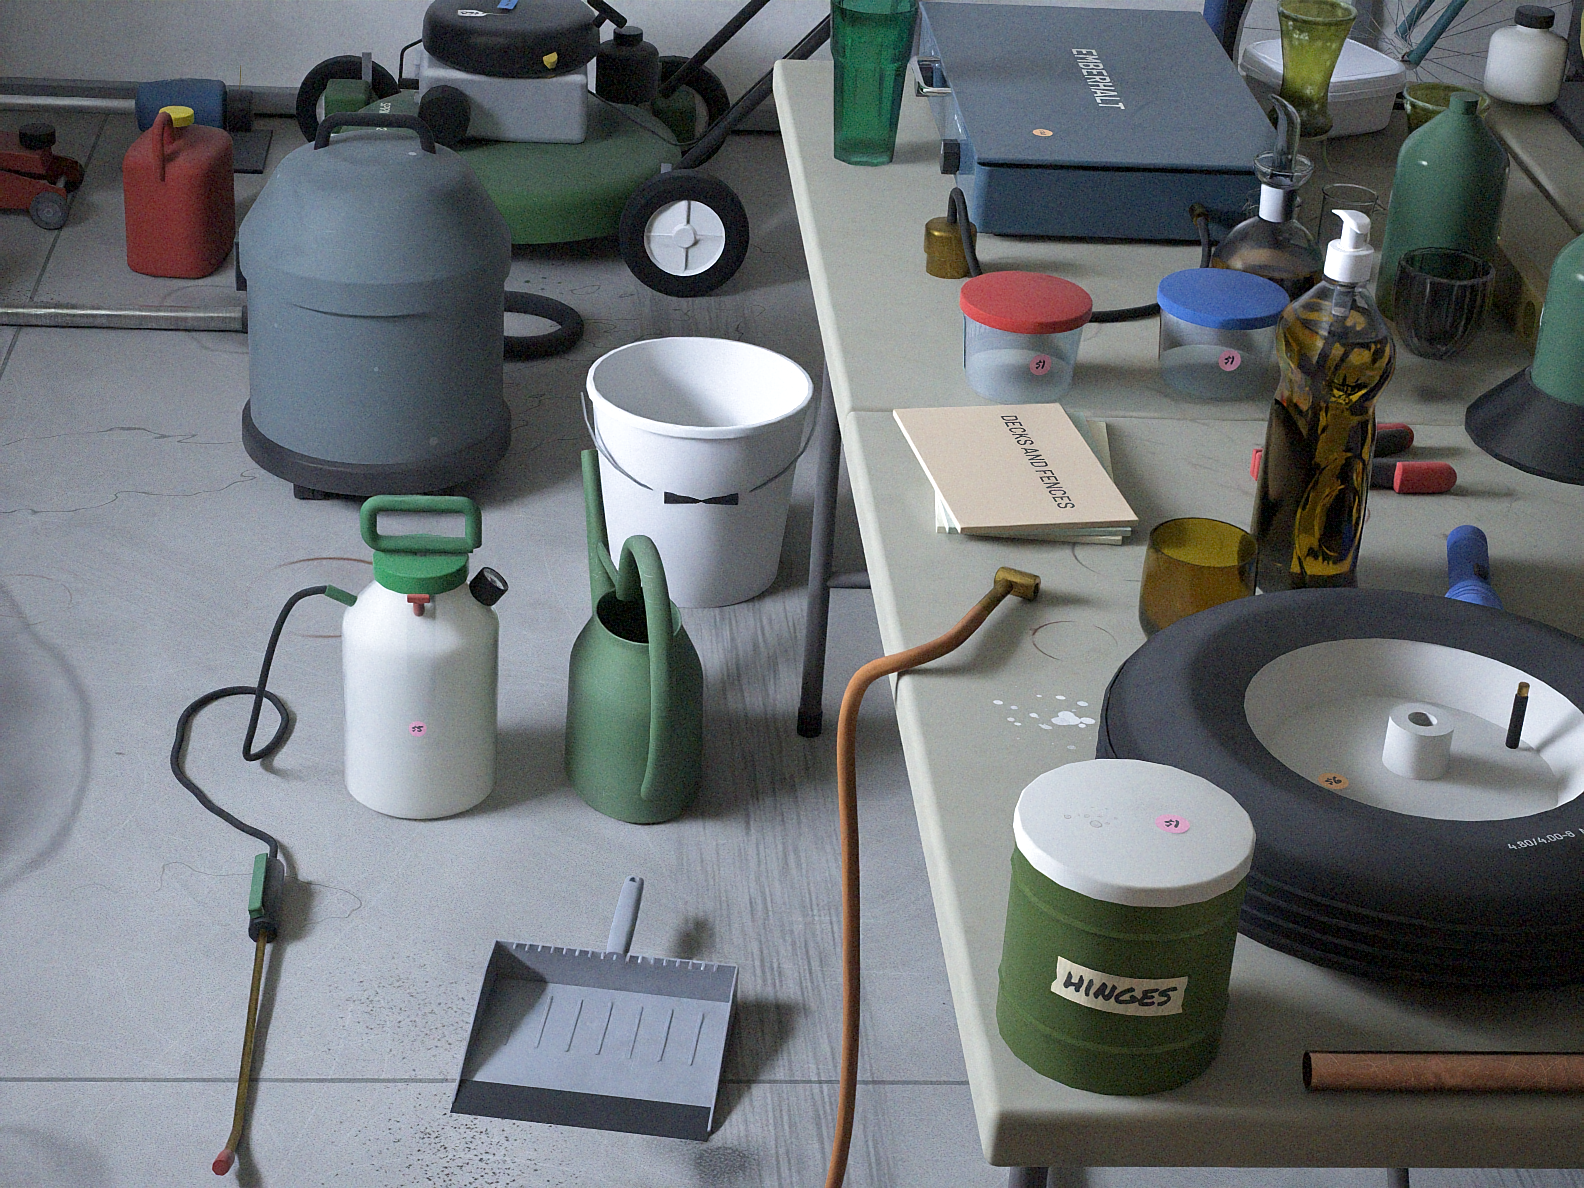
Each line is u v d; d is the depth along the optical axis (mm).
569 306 4361
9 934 2927
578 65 4513
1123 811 1601
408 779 3122
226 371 4152
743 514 3554
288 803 3169
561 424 4063
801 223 2815
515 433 4028
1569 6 4720
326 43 5063
